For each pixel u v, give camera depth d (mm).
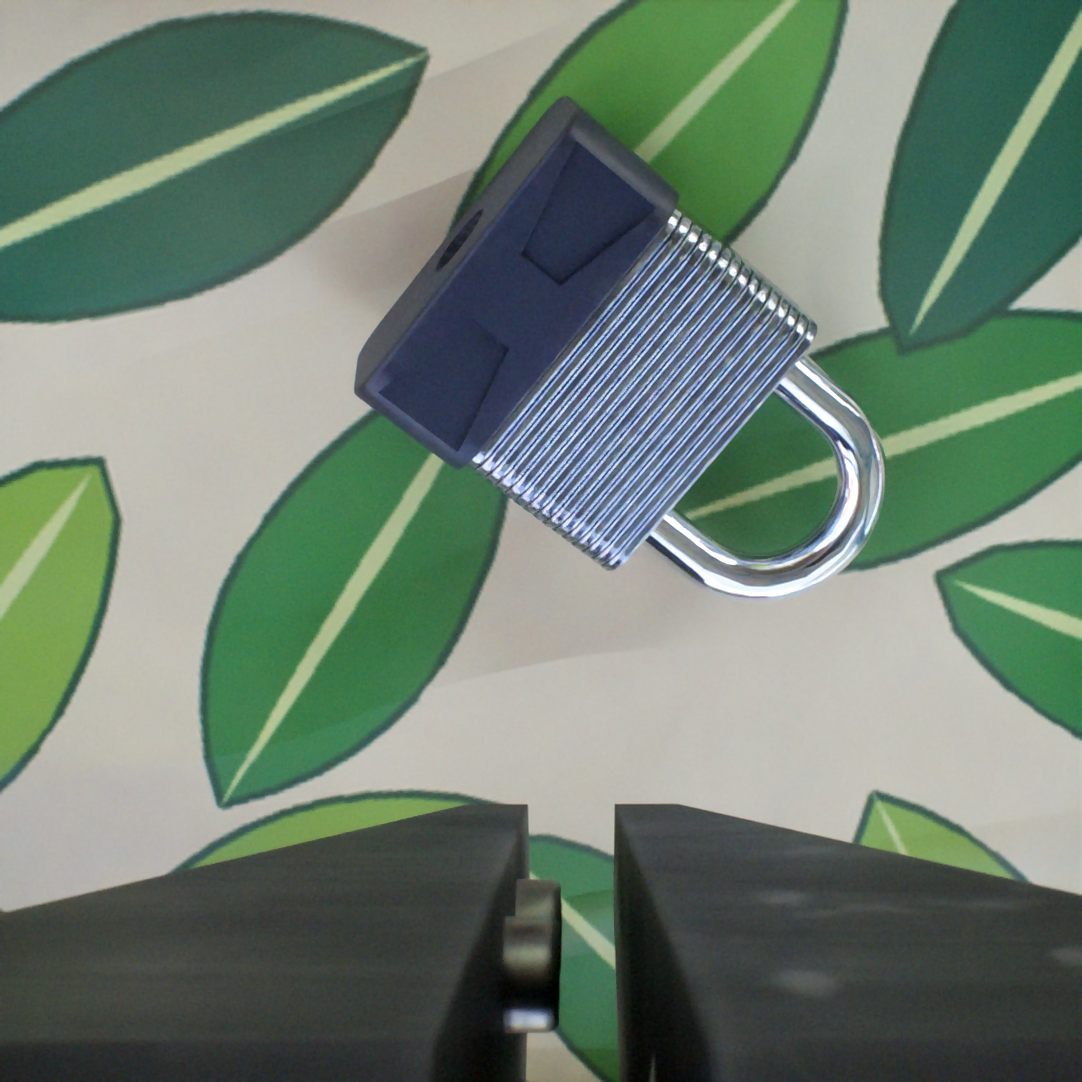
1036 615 284
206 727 284
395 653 281
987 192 261
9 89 250
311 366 265
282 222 258
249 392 266
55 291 260
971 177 260
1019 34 254
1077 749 292
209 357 264
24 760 285
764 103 256
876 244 263
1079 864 299
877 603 282
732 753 290
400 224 259
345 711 284
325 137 254
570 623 281
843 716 288
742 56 253
